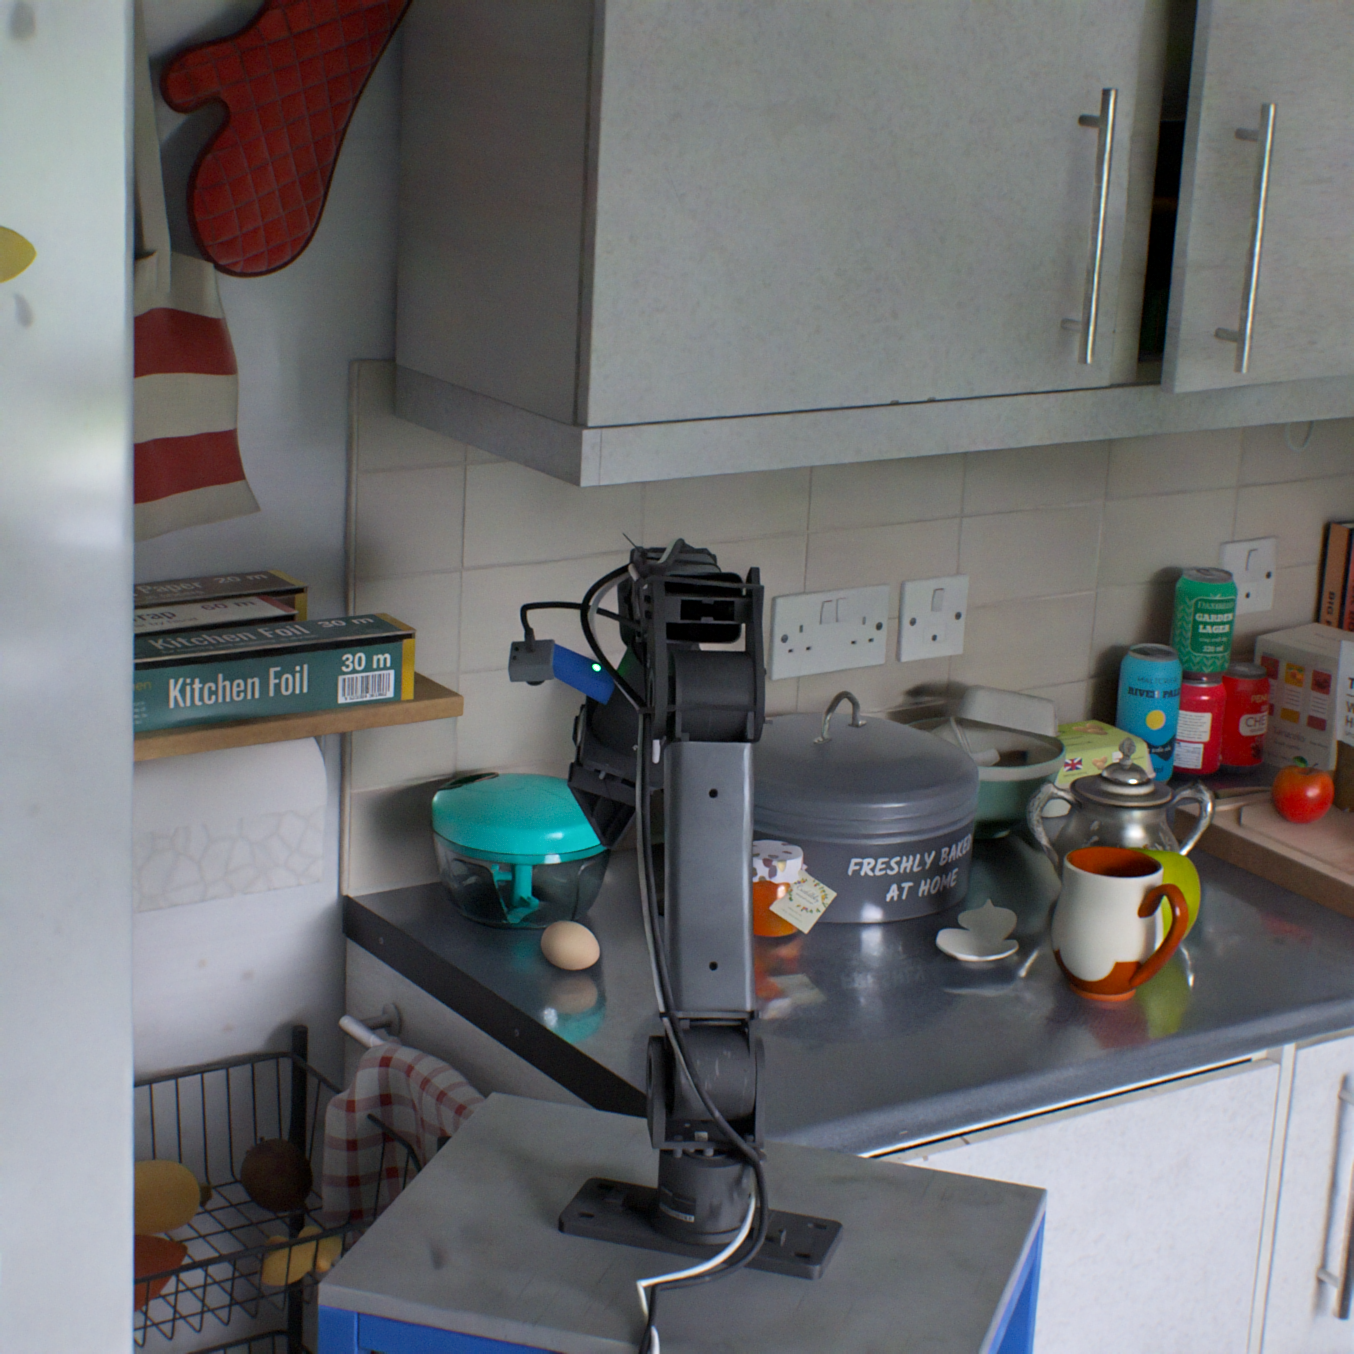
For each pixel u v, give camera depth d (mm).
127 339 1737
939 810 2709
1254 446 3241
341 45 2439
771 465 2464
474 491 2680
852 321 2469
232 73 2392
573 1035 2421
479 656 2729
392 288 2587
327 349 2566
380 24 2454
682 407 2392
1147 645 3158
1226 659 3152
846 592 2949
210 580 2533
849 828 2681
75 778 1791
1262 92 2614
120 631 1783
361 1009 2720
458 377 2504
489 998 2504
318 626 2405
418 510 2651
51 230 1692
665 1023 1988
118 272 1722
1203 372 2657
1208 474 3212
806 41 2369
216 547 2554
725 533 2856
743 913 2025
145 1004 2631
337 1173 2582
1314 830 2938
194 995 2657
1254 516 3270
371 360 2587
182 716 2319
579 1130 2188
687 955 2011
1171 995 2575
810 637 2938
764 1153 1994
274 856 2455
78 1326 1892
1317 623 3321
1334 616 3329
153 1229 2530
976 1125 2421
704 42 2314
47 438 1724
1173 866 2640
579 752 2383
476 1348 1915
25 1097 1827
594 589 2148
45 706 1767
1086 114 2551
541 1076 2453
